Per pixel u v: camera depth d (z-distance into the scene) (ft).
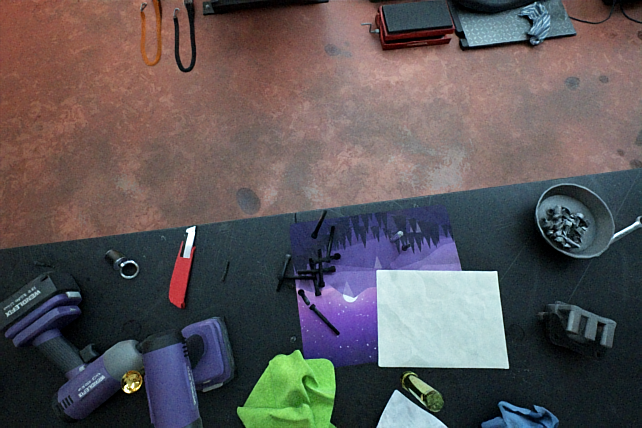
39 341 1.897
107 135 5.592
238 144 5.542
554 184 2.350
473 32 6.060
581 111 5.724
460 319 2.086
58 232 5.118
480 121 5.667
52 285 1.927
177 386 1.350
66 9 6.357
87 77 5.920
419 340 2.052
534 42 5.989
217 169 5.416
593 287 2.148
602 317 1.902
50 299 1.901
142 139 5.570
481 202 2.313
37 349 2.042
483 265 2.189
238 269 2.183
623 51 6.079
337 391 1.978
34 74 5.938
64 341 1.933
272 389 1.977
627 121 5.668
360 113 5.707
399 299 2.122
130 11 6.342
